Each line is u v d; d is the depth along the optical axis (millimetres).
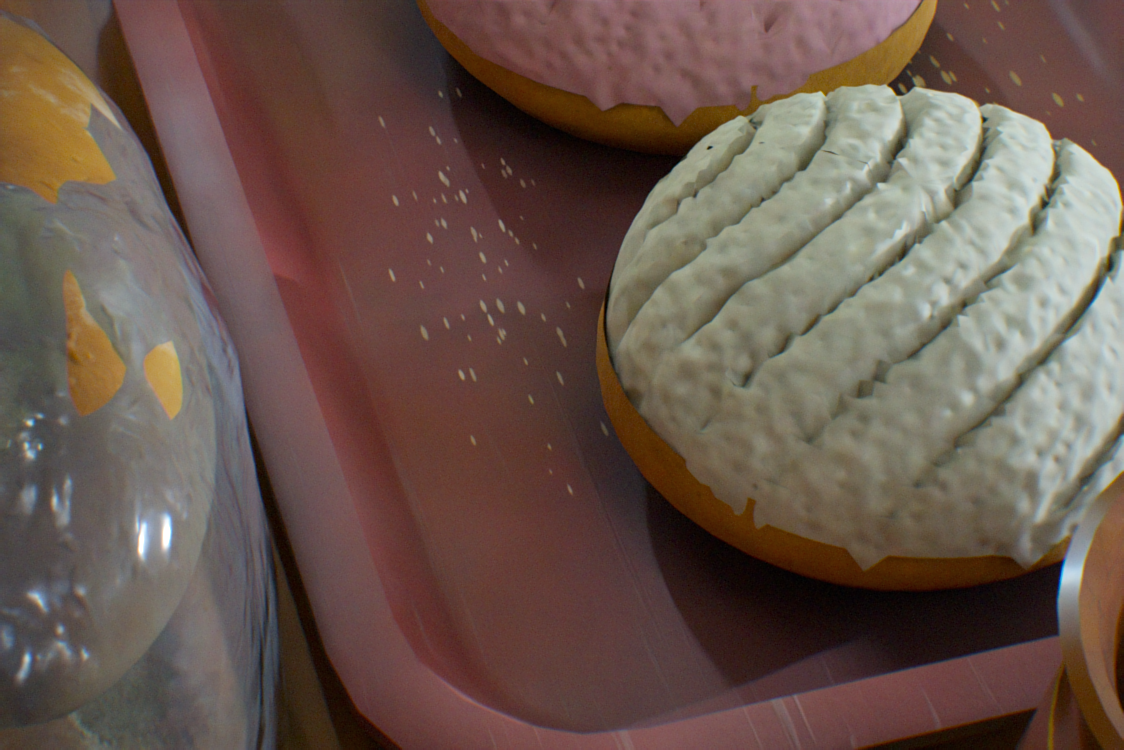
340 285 535
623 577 487
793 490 464
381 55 586
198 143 532
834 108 505
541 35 543
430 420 512
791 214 477
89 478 384
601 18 539
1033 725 393
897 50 561
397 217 551
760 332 467
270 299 502
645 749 434
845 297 468
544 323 531
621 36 539
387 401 514
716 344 470
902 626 481
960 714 442
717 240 480
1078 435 464
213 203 520
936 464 461
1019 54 594
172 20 559
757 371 466
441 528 493
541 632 477
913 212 475
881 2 553
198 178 525
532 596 483
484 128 571
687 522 496
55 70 460
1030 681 447
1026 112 580
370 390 515
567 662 473
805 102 505
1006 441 460
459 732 435
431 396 516
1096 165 501
